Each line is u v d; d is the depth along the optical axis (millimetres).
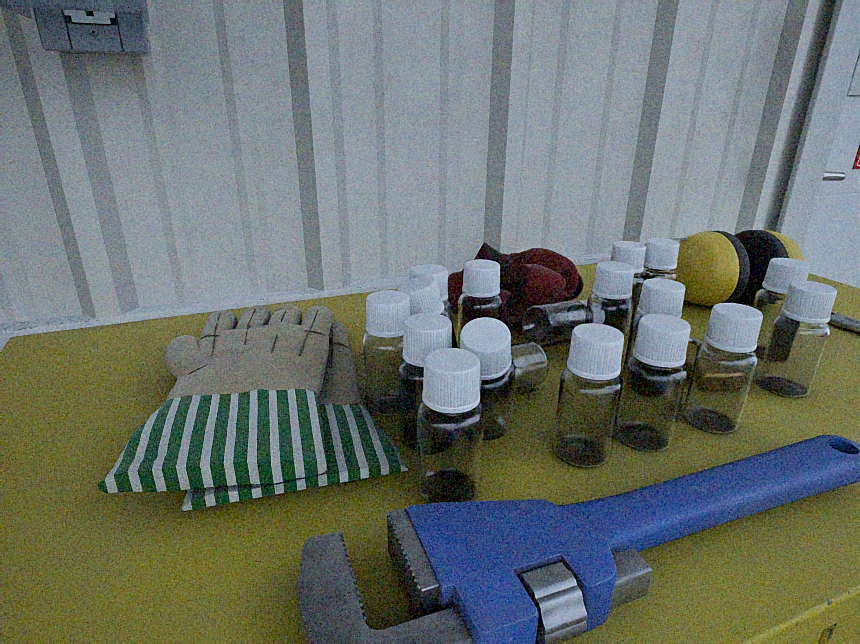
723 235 568
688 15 671
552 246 742
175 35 495
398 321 366
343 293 628
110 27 412
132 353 481
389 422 385
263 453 297
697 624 241
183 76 509
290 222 597
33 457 344
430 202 652
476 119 635
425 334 321
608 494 318
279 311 489
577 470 338
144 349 488
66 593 252
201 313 568
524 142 665
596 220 754
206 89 520
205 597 251
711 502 279
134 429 374
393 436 369
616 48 668
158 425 322
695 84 737
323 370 403
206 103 524
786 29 756
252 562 270
